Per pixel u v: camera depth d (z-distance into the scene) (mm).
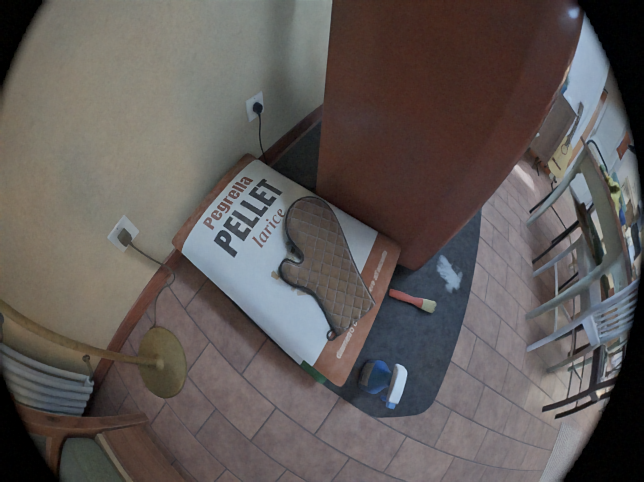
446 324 671
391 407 349
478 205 387
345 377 439
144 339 572
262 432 502
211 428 486
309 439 501
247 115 698
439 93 293
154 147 444
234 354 613
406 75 313
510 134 237
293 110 926
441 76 269
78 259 316
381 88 365
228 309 680
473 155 316
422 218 513
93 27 124
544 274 764
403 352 631
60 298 260
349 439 501
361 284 488
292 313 463
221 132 640
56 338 149
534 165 1240
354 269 495
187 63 396
